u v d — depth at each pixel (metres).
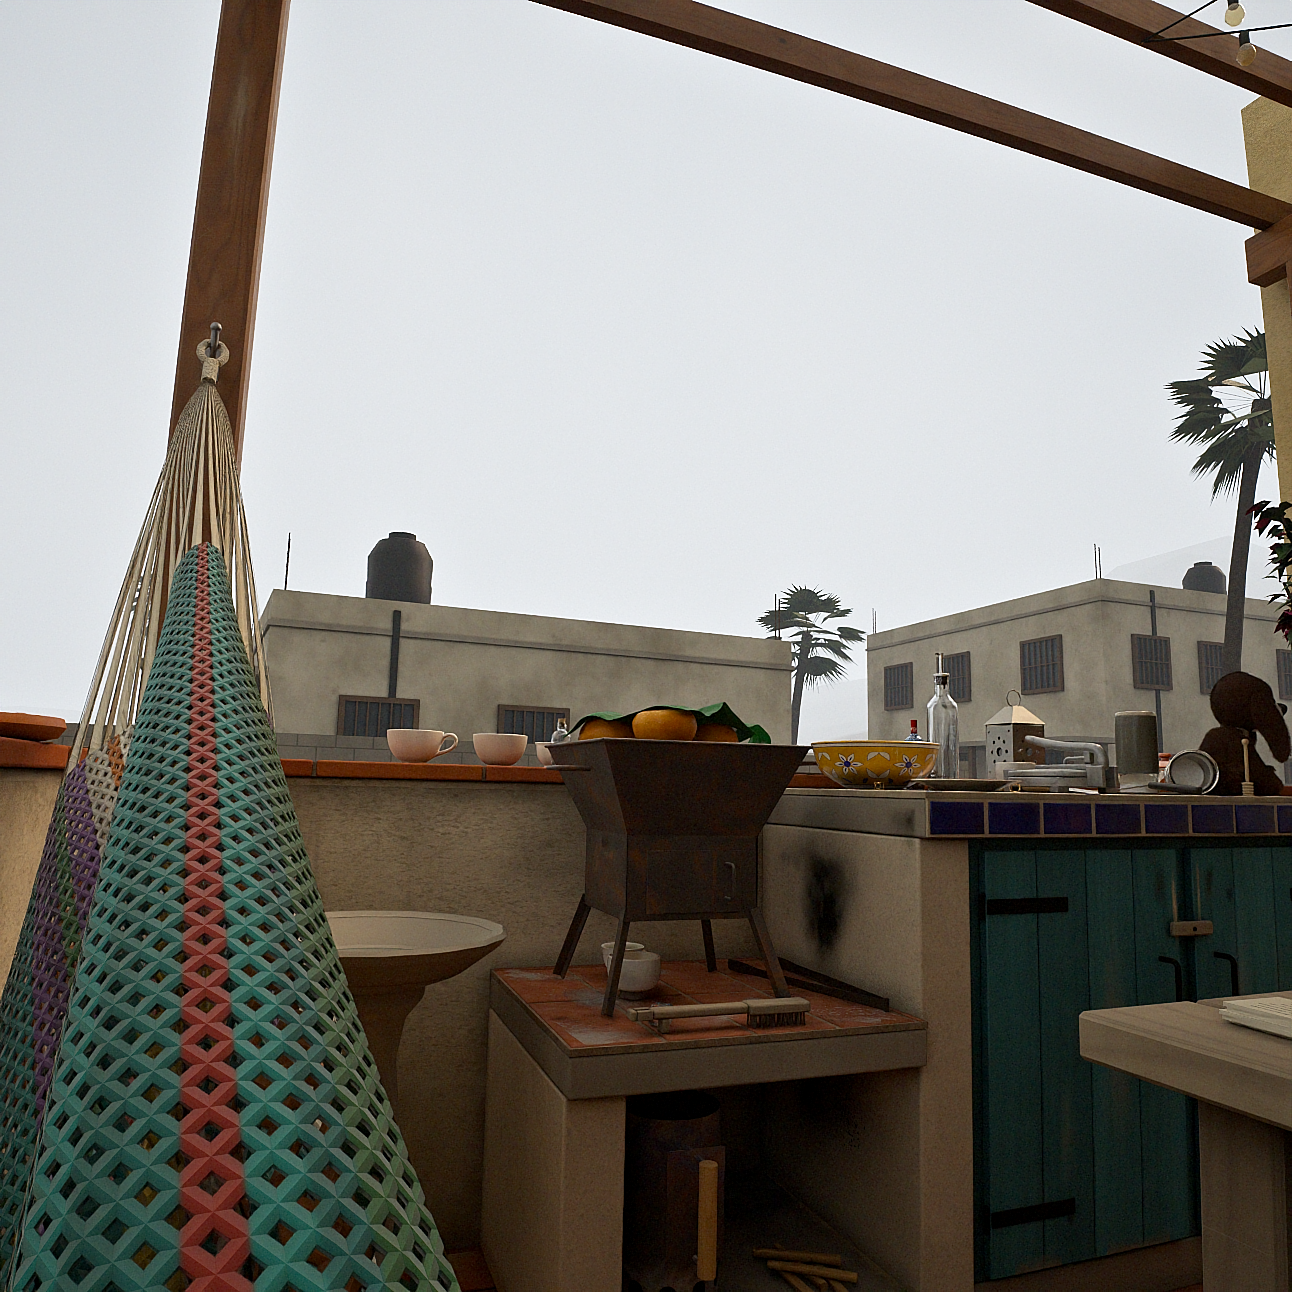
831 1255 1.486
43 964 0.689
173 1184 0.286
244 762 0.582
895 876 1.546
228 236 1.629
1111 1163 1.536
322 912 0.487
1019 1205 1.466
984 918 1.513
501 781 1.839
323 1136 0.322
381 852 1.740
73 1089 0.324
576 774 1.650
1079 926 1.575
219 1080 0.332
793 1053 1.355
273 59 1.697
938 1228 1.419
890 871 1.560
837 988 1.661
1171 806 1.651
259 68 1.686
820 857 1.773
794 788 1.892
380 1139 0.335
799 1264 1.459
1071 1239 1.491
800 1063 1.357
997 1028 1.494
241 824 0.511
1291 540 2.114
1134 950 1.609
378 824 1.745
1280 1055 0.426
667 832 1.519
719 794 1.529
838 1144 1.640
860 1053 1.391
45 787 1.174
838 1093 1.653
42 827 1.171
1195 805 1.673
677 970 1.792
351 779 1.740
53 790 1.213
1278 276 2.861
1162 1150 1.576
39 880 0.782
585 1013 1.440
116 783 0.866
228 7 1.680
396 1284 0.273
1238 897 1.708
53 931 0.716
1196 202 2.752
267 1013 0.374
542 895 1.831
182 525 1.089
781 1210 1.702
